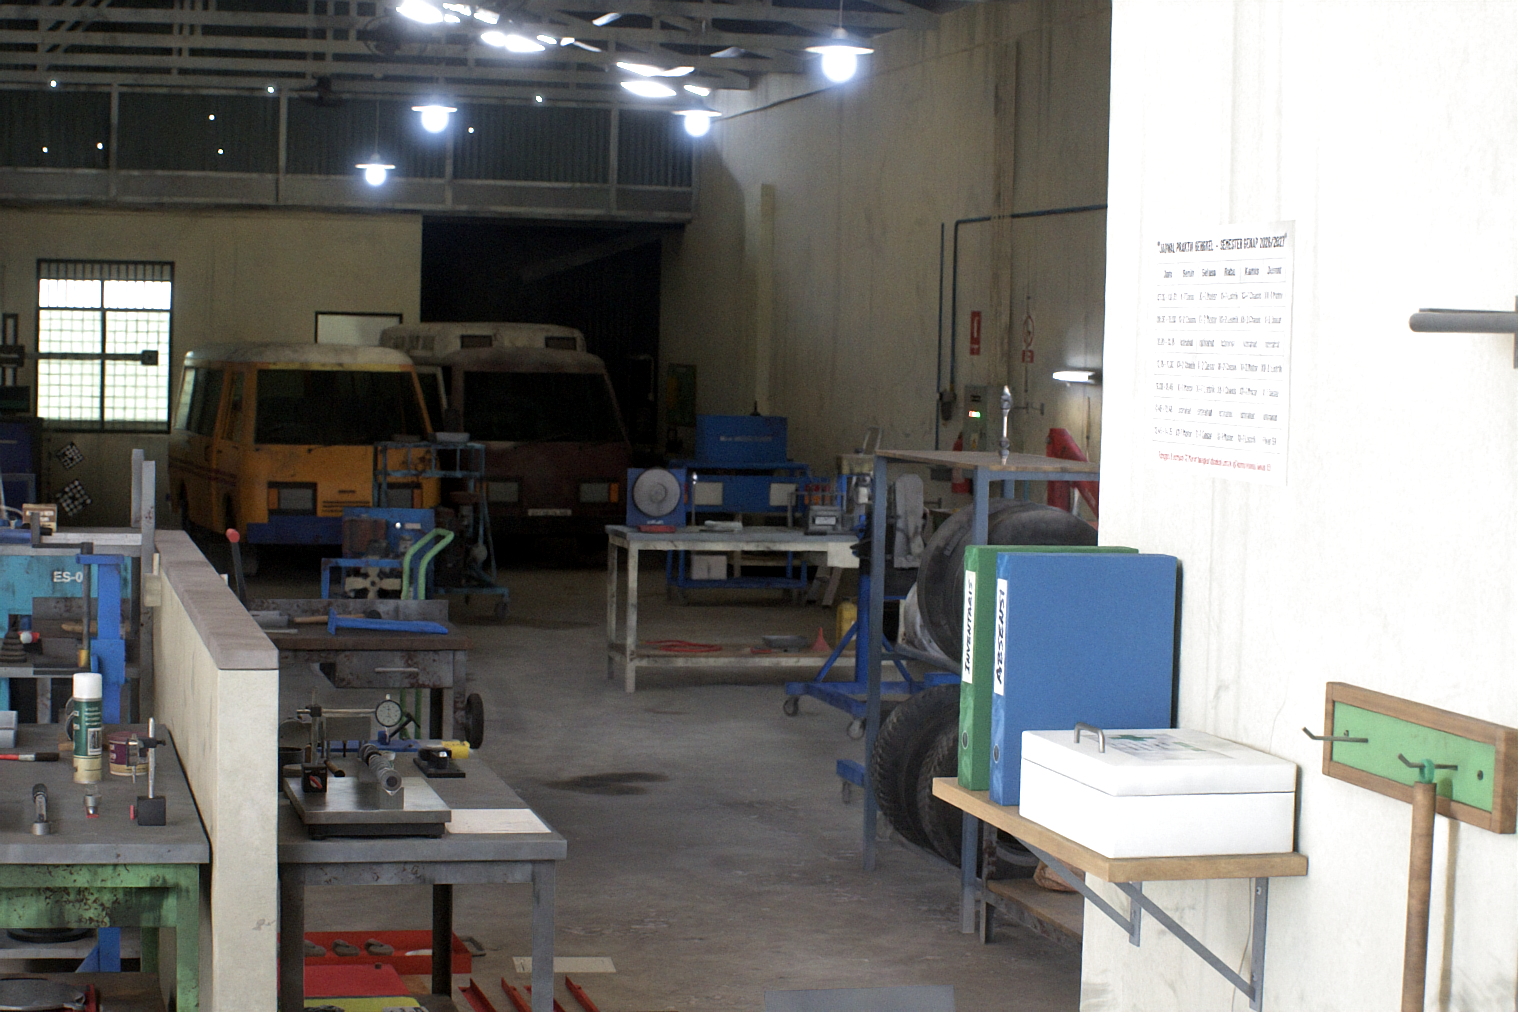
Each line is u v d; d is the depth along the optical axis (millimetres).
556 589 21854
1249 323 3341
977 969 8791
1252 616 3332
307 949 8635
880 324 22135
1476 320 2580
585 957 8813
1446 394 2874
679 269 28829
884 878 10286
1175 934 3264
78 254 27164
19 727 7294
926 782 9626
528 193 27641
